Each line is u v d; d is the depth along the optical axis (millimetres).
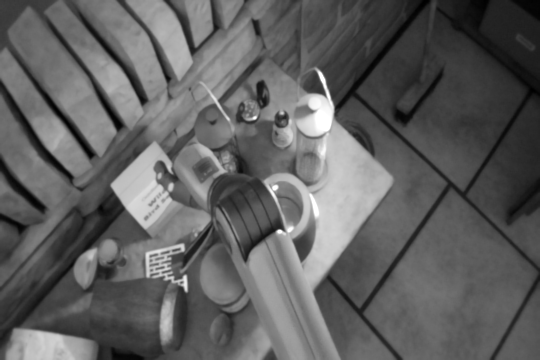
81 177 891
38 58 778
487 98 1932
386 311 1644
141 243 968
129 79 897
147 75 864
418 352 1587
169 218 975
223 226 476
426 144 1871
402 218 1764
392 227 1754
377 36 1881
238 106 1076
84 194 924
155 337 783
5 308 884
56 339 814
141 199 837
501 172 1807
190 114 1076
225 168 951
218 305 803
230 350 879
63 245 936
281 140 1004
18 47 795
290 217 879
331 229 954
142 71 844
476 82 1963
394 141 1885
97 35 880
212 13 960
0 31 2175
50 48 790
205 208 594
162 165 698
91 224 986
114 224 987
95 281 894
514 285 1646
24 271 872
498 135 1868
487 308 1624
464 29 2021
